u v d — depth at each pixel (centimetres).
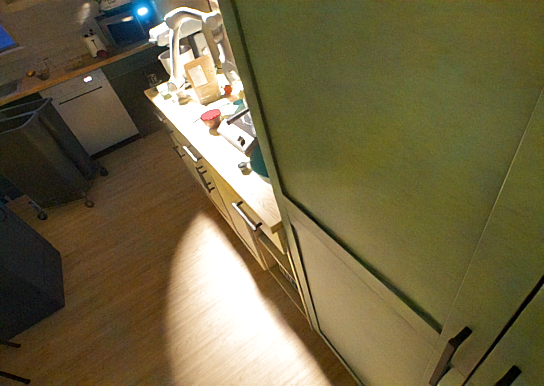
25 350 188.8
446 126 29.6
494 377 43.4
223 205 187.2
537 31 20.1
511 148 25.5
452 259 39.0
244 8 50.0
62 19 312.1
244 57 57.8
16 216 214.7
